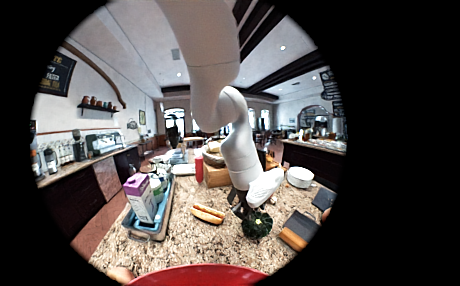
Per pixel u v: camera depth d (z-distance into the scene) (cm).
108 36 61.4
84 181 69.8
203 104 11.0
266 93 495.6
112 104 206.6
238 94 12.3
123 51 125.7
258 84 371.1
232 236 17.9
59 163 47.6
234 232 19.4
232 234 18.8
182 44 5.8
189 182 59.7
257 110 662.8
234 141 13.7
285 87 320.8
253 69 269.7
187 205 38.1
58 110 45.3
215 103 10.2
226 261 9.1
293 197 20.9
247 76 340.8
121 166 173.8
